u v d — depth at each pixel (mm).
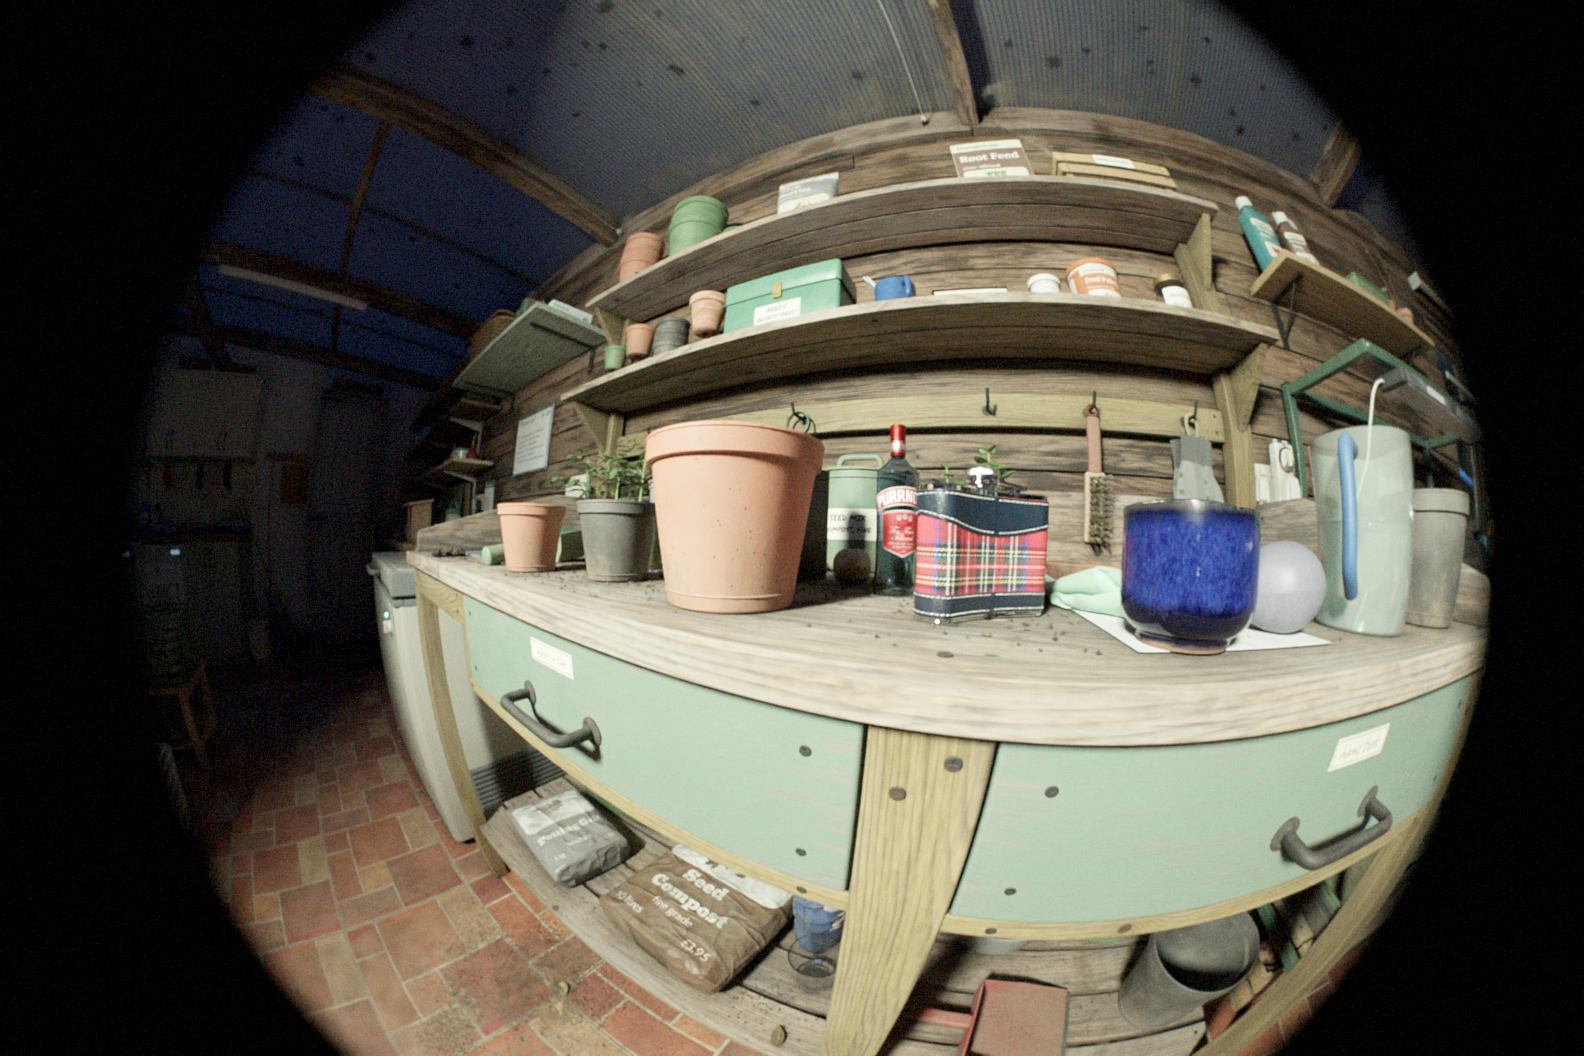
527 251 1164
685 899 488
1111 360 553
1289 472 355
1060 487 637
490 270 1202
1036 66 349
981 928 139
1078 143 496
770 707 188
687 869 566
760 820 194
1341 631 86
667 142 774
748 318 691
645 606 248
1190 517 118
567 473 1244
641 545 363
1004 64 383
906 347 671
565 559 539
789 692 163
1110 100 346
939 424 696
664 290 904
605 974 423
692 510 226
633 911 436
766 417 850
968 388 704
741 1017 305
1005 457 680
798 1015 317
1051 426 609
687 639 186
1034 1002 264
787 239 720
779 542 244
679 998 324
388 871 371
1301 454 336
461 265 1081
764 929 456
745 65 501
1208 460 433
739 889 532
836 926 463
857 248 744
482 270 1180
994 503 235
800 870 184
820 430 797
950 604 221
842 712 153
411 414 2229
